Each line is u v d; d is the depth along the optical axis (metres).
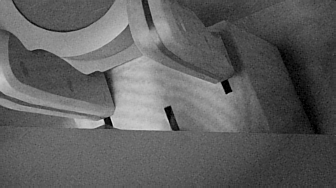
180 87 0.347
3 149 0.139
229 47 0.344
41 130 0.150
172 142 0.144
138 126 0.349
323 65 0.534
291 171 0.129
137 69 0.354
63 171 0.127
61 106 0.295
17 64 0.260
